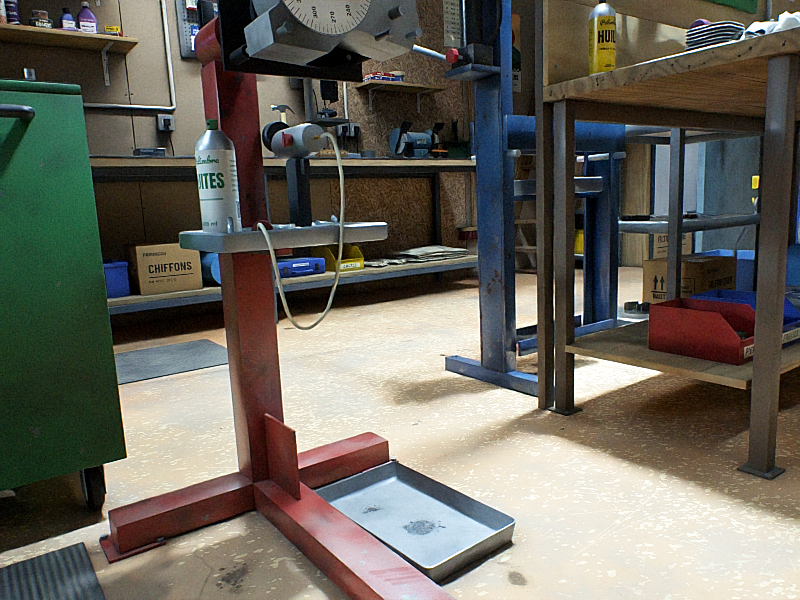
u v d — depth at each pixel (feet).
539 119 5.345
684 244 17.614
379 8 3.128
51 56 10.066
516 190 6.629
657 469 4.413
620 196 16.358
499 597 3.078
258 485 4.020
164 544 3.713
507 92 6.019
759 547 3.400
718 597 3.000
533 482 4.302
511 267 6.315
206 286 10.513
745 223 8.010
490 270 6.423
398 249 14.642
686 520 3.713
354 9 2.858
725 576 3.160
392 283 14.644
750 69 4.258
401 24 3.217
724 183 12.341
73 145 3.689
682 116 6.274
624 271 15.651
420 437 5.224
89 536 3.855
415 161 12.011
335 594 3.163
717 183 12.147
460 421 5.559
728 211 12.583
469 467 4.592
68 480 4.696
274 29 2.813
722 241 12.545
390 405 6.091
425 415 5.758
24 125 3.532
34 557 3.614
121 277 9.633
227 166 3.292
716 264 8.108
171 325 11.048
